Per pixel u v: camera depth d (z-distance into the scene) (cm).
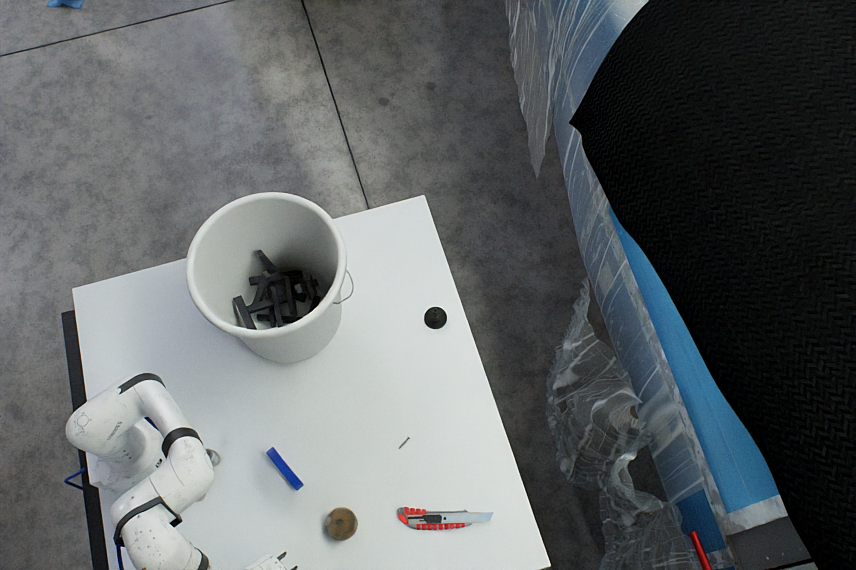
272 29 313.2
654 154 131.0
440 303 174.5
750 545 120.9
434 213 280.2
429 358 169.5
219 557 153.8
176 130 294.7
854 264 105.3
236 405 165.7
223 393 166.7
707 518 133.4
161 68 306.0
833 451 103.5
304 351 162.7
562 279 269.8
